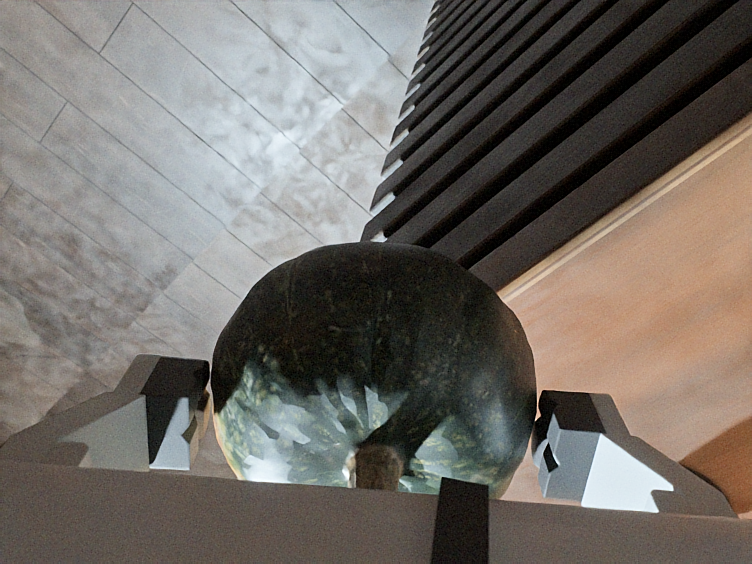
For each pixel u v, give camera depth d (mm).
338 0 1098
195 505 99
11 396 1767
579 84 337
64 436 121
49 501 97
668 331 252
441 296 138
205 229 1389
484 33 562
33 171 1359
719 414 272
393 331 133
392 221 430
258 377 137
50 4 1160
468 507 102
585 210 242
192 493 101
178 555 91
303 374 133
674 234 229
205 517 97
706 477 294
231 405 143
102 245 1445
